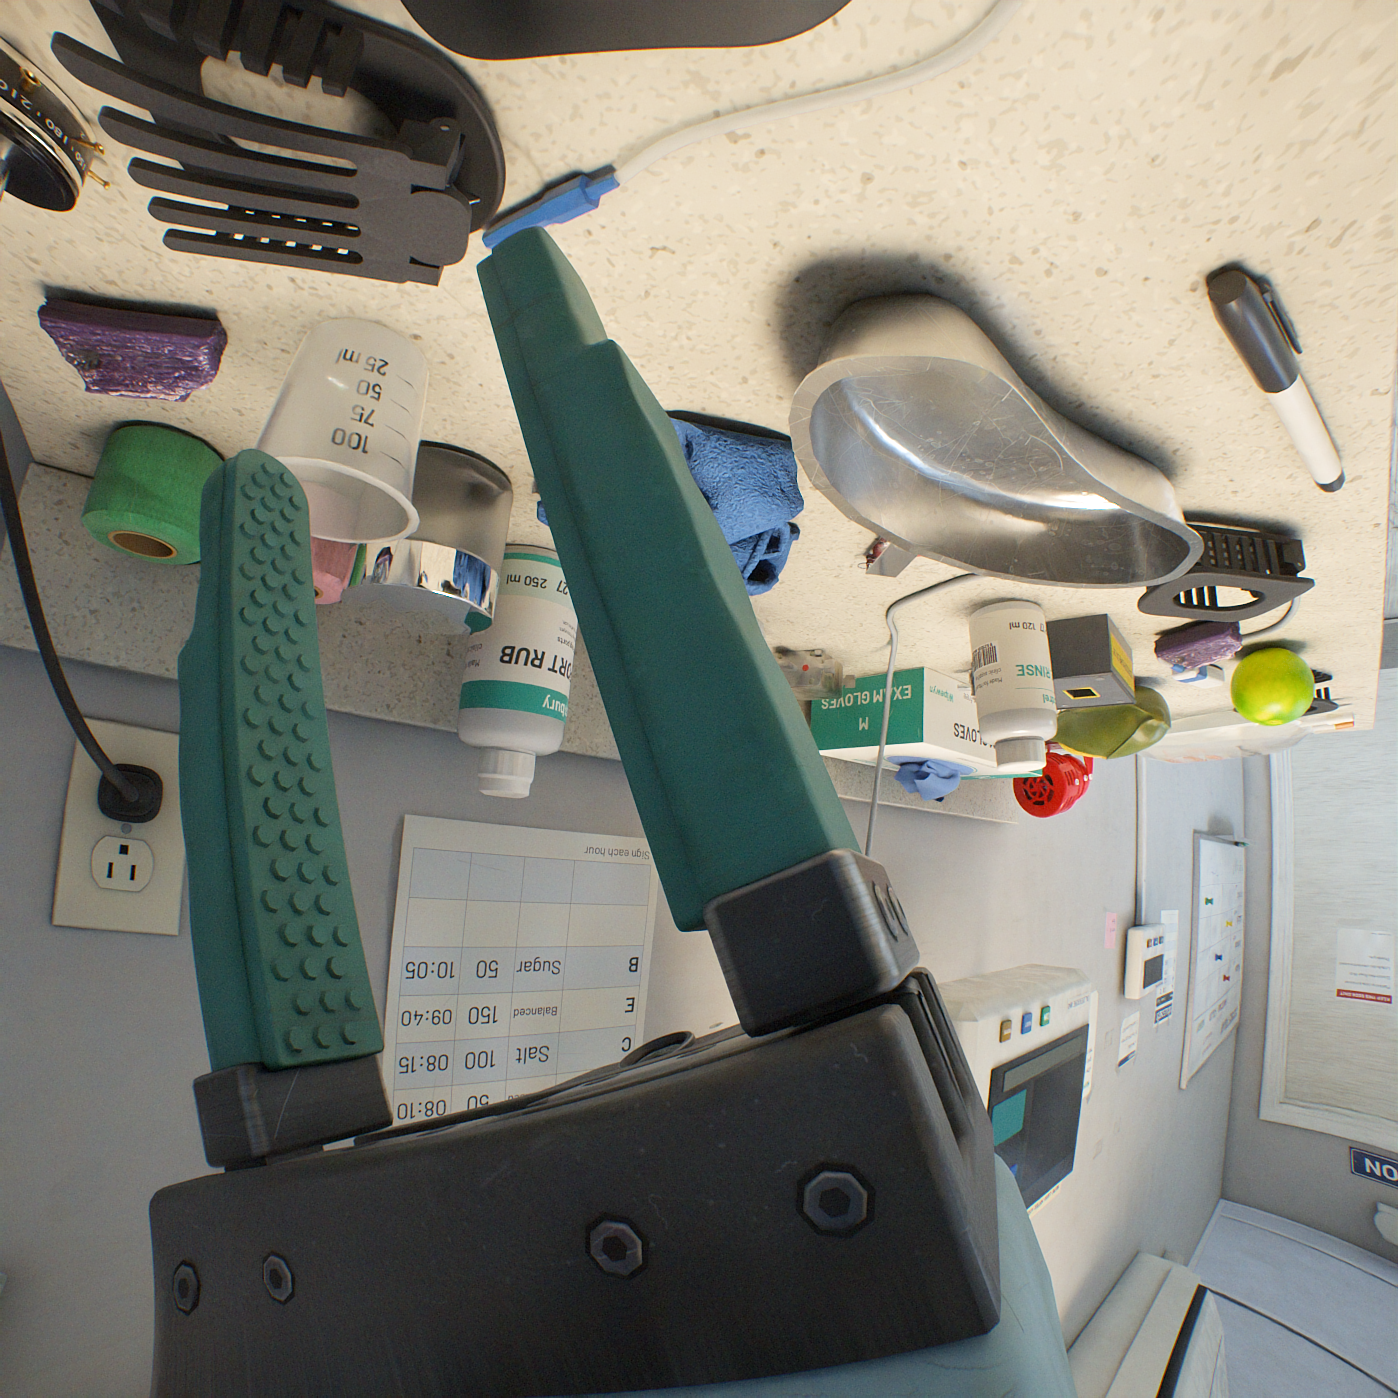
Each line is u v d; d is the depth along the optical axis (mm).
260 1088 66
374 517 247
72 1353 280
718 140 142
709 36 95
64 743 310
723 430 260
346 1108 75
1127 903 1379
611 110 134
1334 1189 2102
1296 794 2568
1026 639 404
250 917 74
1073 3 102
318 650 104
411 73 120
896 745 586
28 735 297
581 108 134
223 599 91
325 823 90
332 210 132
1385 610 2296
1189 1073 1772
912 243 168
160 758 340
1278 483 245
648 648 61
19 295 183
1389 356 169
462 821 461
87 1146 291
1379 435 202
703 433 258
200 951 75
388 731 438
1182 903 1749
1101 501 286
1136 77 112
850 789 710
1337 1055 2234
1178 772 1778
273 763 87
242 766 81
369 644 412
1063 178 138
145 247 167
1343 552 288
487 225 171
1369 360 171
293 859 83
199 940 76
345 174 123
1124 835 1383
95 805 314
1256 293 149
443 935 445
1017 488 287
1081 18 104
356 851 417
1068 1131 657
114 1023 310
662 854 57
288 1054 69
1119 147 126
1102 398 219
